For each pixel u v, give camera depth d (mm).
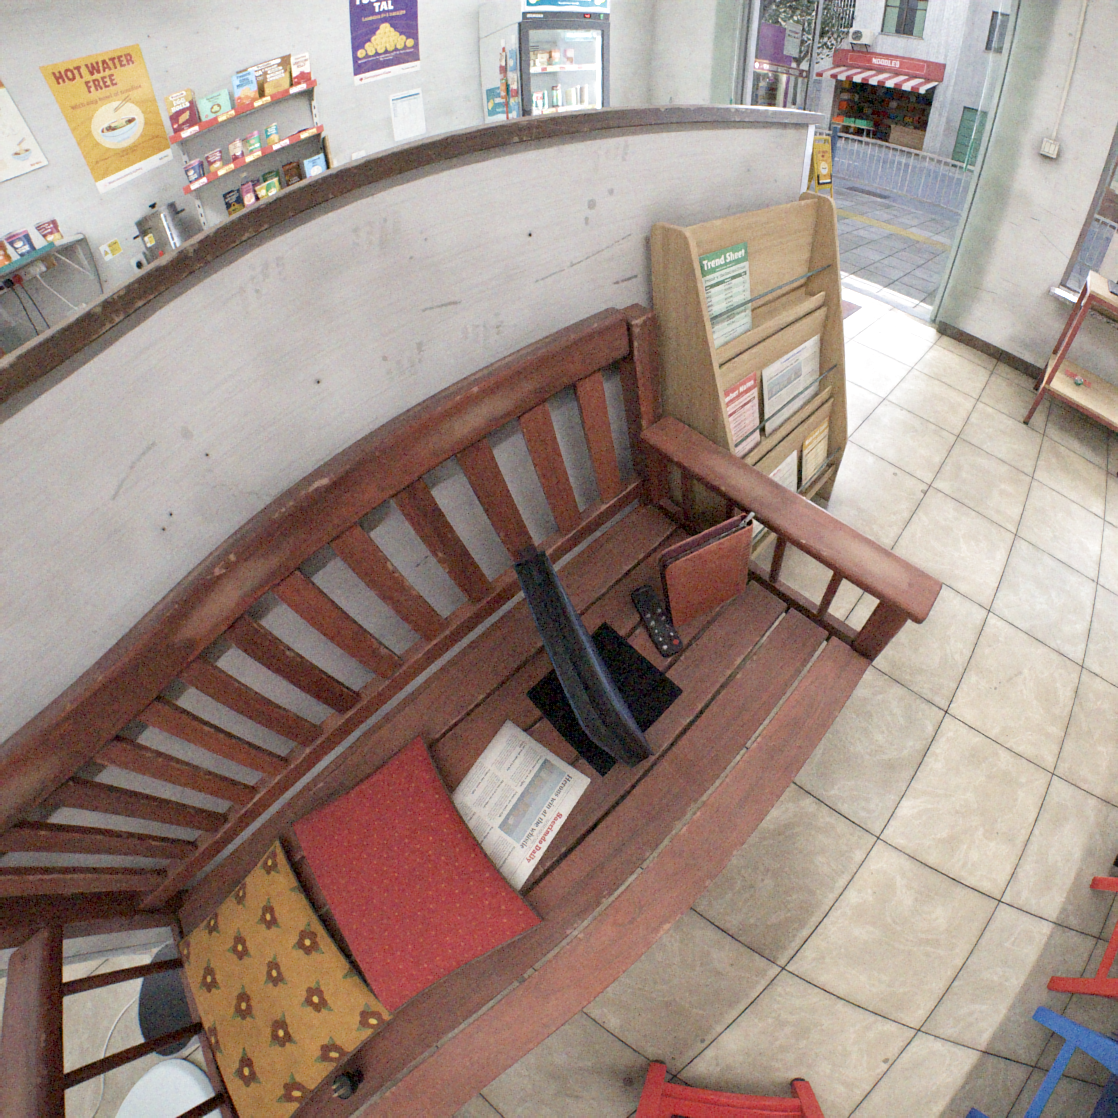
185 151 659
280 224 273
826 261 1104
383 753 557
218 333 255
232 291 254
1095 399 1895
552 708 701
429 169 397
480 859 454
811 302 1120
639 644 817
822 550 728
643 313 752
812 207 1011
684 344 847
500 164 471
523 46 1570
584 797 598
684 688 765
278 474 384
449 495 660
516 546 767
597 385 760
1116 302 1517
